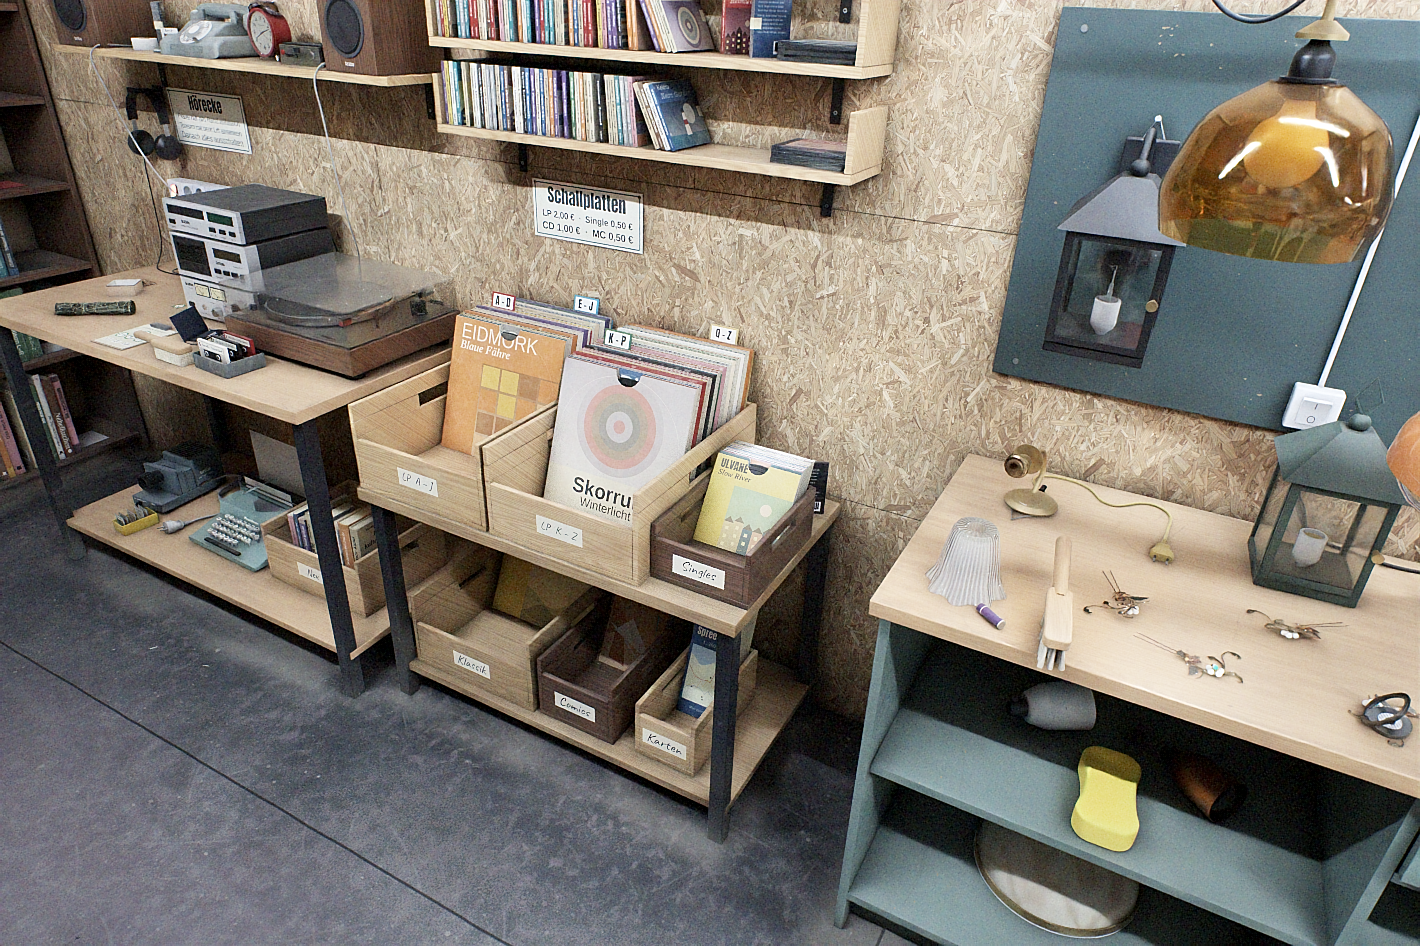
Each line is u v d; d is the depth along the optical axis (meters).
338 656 2.224
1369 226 1.355
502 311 2.127
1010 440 1.778
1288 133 0.958
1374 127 1.306
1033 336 1.658
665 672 2.041
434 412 2.144
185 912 1.741
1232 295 1.478
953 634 1.314
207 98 2.501
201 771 2.050
